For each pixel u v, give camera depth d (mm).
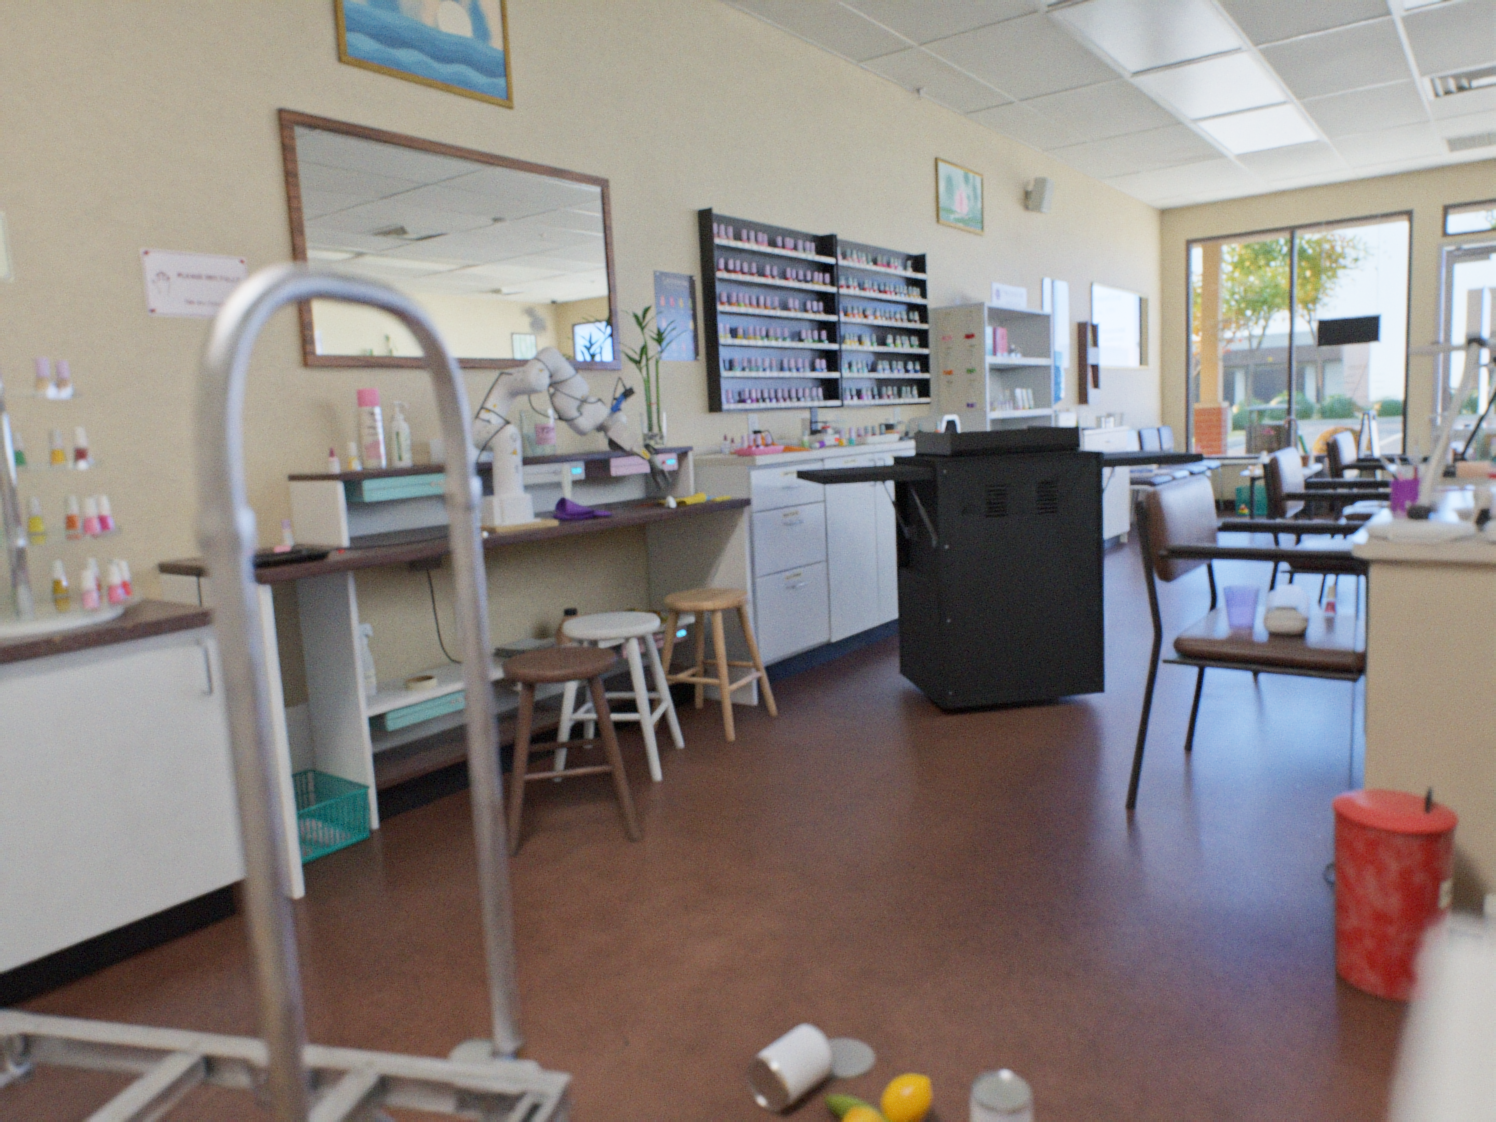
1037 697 3521
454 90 3172
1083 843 2440
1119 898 2161
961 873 2316
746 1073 1644
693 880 2349
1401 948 1732
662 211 3976
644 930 2128
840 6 4323
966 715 3509
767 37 4477
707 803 2820
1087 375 7697
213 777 2180
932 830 2562
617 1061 1692
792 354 4707
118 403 2457
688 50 4064
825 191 4889
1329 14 4696
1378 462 5304
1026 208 6844
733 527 3705
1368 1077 1556
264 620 2273
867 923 2110
